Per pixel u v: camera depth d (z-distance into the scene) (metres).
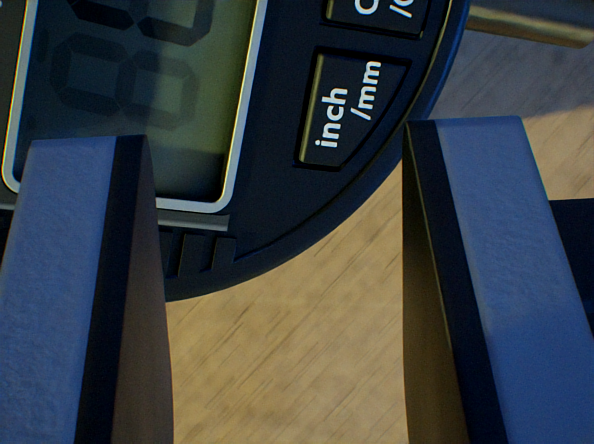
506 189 0.083
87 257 0.079
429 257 0.080
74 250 0.080
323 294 0.173
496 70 0.173
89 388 0.070
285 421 0.175
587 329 0.072
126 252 0.079
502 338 0.072
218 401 0.172
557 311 0.073
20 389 0.070
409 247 0.093
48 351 0.072
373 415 0.179
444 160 0.086
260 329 0.171
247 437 0.174
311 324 0.173
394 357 0.178
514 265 0.077
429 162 0.086
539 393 0.068
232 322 0.170
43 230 0.081
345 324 0.175
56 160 0.088
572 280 0.075
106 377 0.070
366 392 0.178
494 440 0.065
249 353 0.171
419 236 0.086
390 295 0.176
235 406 0.173
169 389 0.100
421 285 0.086
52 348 0.072
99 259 0.079
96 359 0.072
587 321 0.073
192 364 0.169
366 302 0.175
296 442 0.177
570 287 0.075
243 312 0.170
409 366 0.097
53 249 0.080
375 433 0.180
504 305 0.074
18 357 0.072
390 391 0.179
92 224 0.082
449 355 0.073
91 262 0.079
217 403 0.172
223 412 0.172
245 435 0.174
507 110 0.175
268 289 0.170
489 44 0.171
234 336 0.170
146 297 0.087
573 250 0.085
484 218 0.081
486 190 0.083
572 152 0.179
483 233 0.079
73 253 0.079
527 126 0.176
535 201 0.082
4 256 0.079
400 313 0.177
